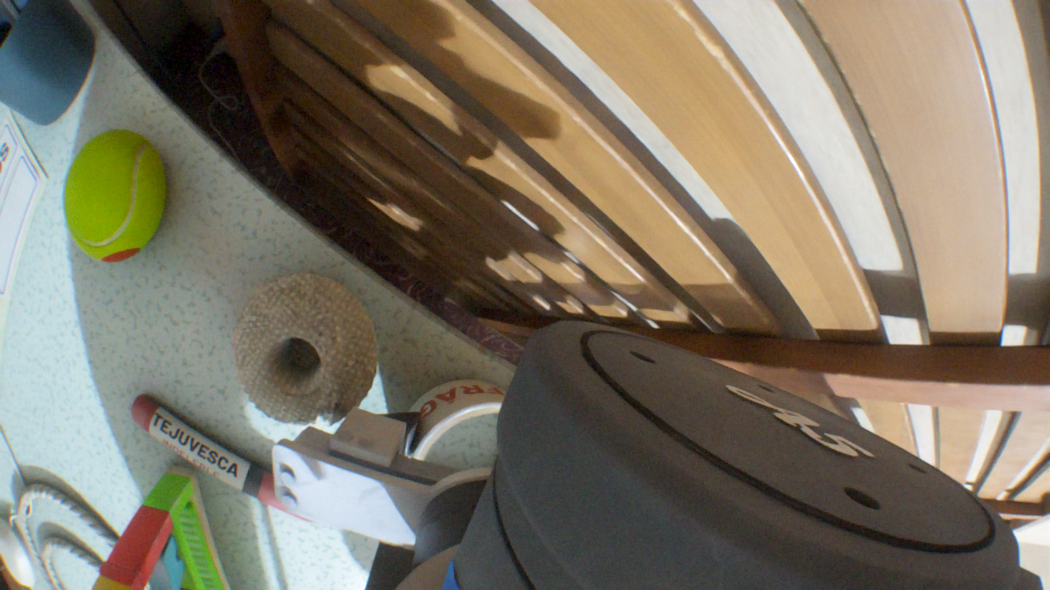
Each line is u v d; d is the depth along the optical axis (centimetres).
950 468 35.8
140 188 10.2
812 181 16.7
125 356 12.1
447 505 10.0
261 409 13.0
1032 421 16.8
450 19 18.3
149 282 13.4
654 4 12.9
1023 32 5.7
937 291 16.1
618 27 14.7
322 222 79.4
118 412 11.3
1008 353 14.1
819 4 9.5
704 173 20.0
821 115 16.4
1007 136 9.4
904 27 8.1
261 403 12.8
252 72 30.8
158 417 12.2
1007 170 10.5
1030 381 11.8
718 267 27.4
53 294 8.6
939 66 8.2
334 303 15.0
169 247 14.2
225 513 14.6
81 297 10.2
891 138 11.8
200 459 13.2
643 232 28.4
